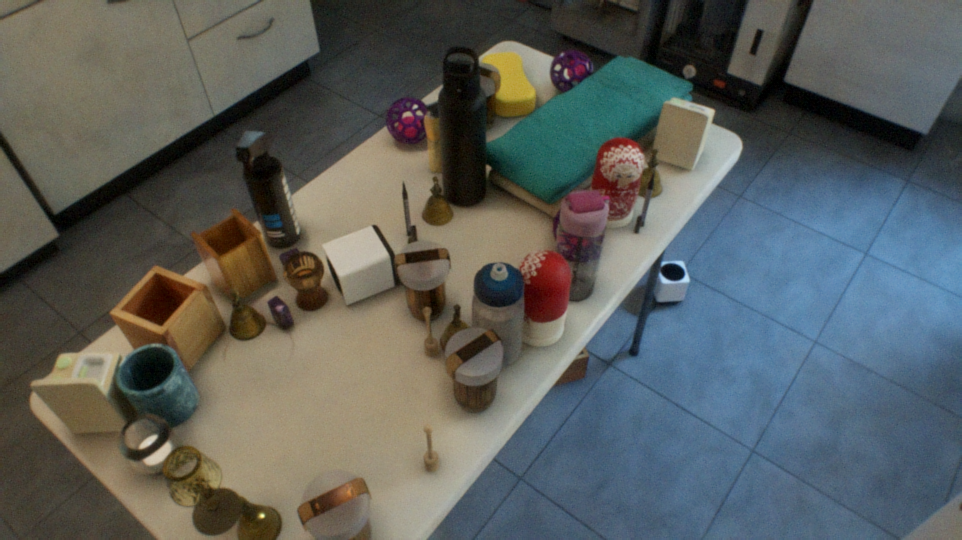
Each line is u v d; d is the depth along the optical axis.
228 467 0.969
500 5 3.150
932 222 2.276
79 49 1.973
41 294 2.114
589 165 1.270
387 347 1.094
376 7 3.146
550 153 1.279
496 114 1.462
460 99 1.120
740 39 2.496
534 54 1.601
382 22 3.066
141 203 2.359
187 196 2.379
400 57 2.895
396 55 2.904
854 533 1.641
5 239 1.999
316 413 1.022
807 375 1.914
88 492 1.718
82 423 0.982
